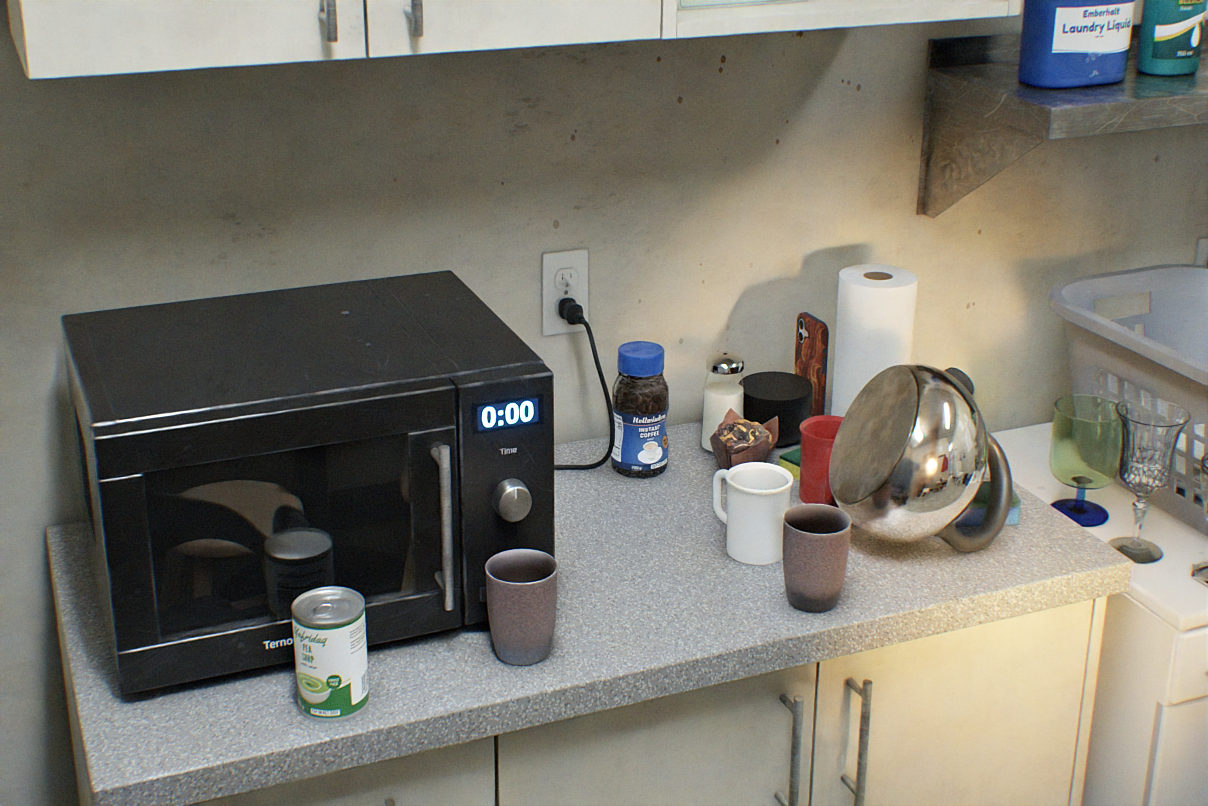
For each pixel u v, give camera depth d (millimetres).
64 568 1956
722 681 1800
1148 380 2209
